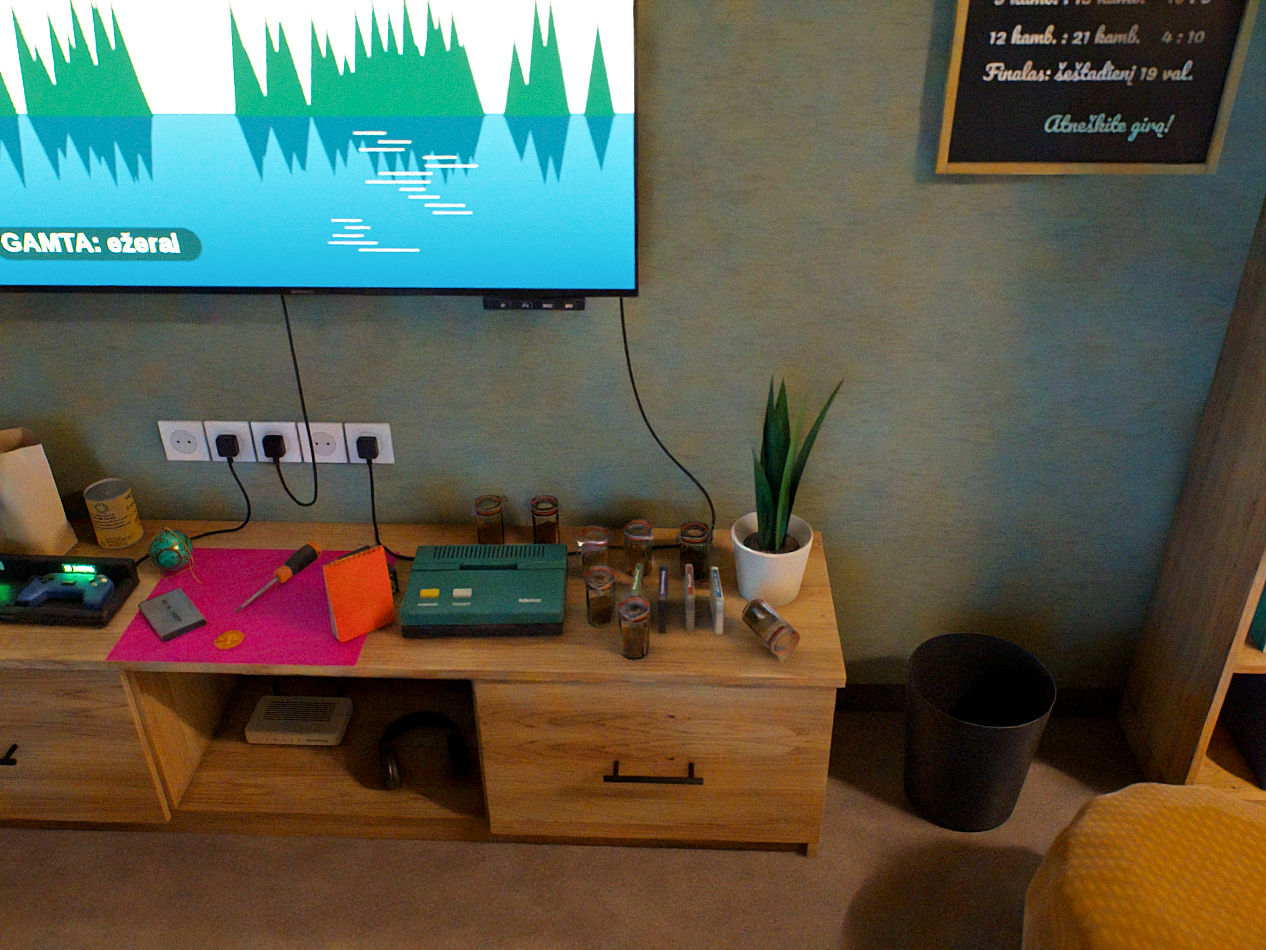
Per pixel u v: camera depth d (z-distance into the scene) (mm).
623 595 1965
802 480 2082
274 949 1888
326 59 1658
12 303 1974
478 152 1718
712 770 1909
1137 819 1649
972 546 2140
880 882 1990
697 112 1747
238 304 1954
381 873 2020
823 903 1954
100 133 1731
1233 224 1797
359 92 1680
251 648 1852
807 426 2023
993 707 2176
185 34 1649
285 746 2189
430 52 1645
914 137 1751
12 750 1947
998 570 2165
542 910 1948
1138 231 1810
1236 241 1811
